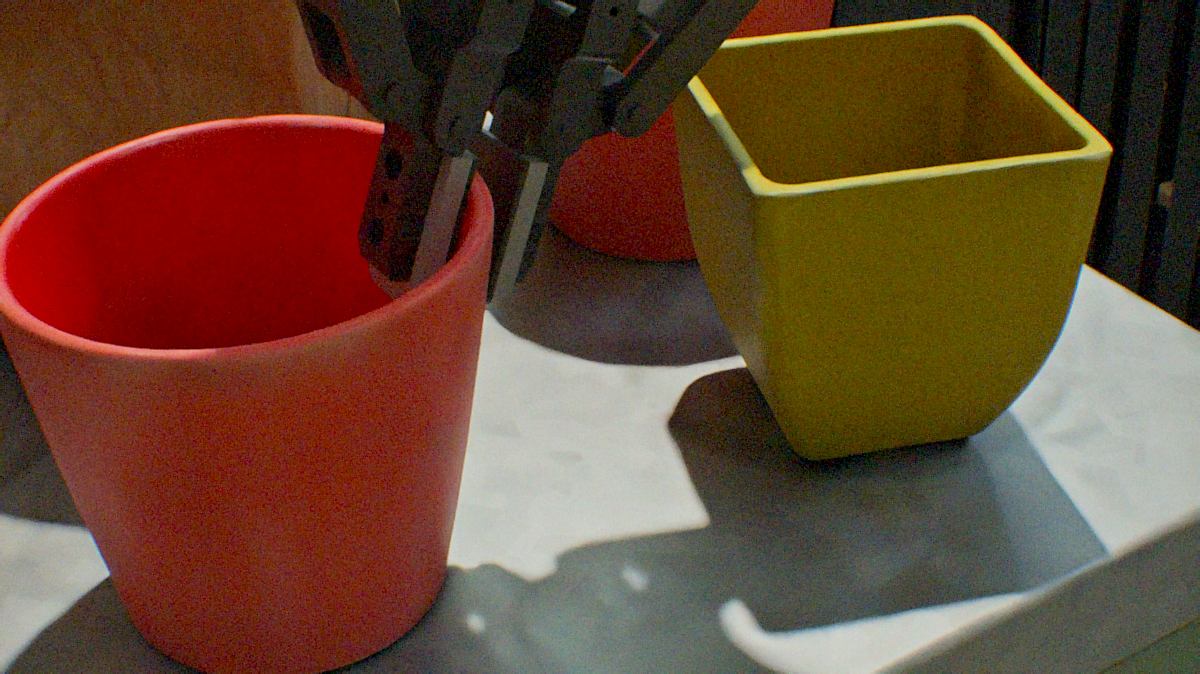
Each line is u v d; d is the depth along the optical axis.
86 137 0.523
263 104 0.500
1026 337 0.470
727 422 0.513
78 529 0.480
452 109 0.407
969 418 0.490
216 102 0.509
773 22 0.535
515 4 0.397
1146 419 0.509
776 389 0.465
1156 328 0.547
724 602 0.452
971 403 0.484
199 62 0.508
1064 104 0.465
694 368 0.535
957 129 0.522
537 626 0.446
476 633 0.444
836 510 0.480
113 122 0.522
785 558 0.465
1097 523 0.472
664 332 0.551
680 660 0.435
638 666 0.434
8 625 0.449
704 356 0.540
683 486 0.490
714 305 0.563
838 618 0.446
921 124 0.522
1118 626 0.476
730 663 0.434
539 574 0.462
